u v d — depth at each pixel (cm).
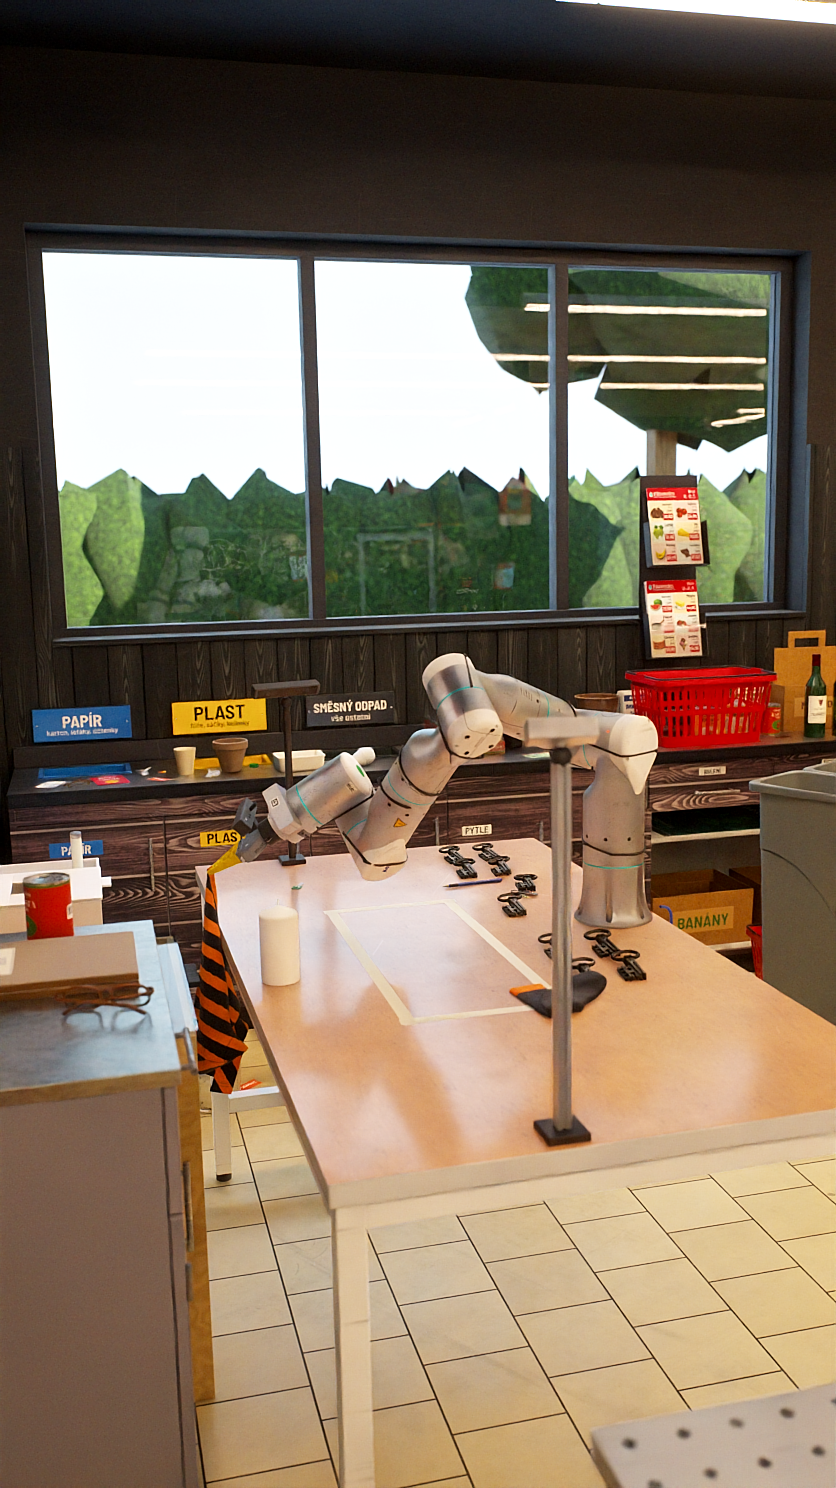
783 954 375.9
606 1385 247.8
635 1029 209.4
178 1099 235.2
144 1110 162.0
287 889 297.0
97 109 416.6
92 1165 161.4
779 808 369.1
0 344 420.4
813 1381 247.6
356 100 435.9
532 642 478.4
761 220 477.8
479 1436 234.5
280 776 413.6
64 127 415.0
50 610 441.7
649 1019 213.6
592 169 459.3
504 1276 284.8
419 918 272.4
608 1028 210.1
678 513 479.0
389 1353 258.9
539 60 429.9
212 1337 265.3
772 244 480.3
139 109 419.7
